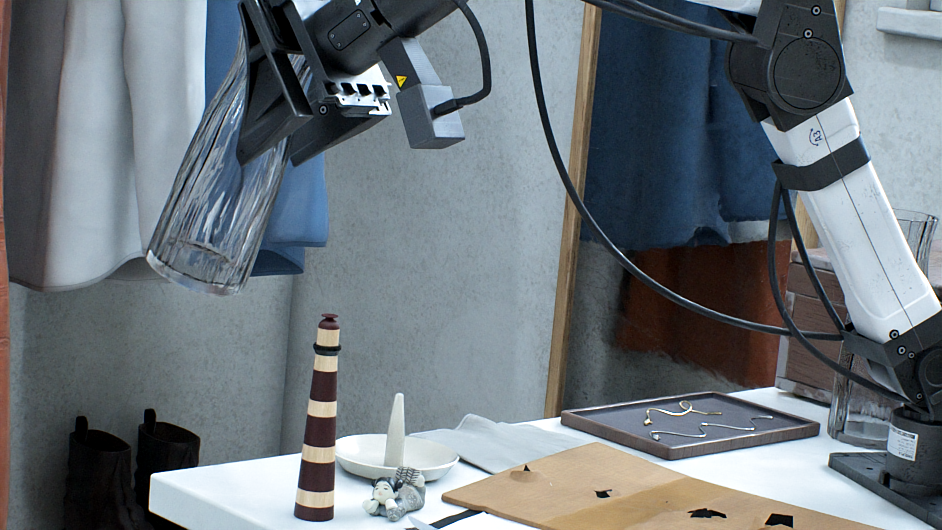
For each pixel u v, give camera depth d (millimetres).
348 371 3428
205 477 1637
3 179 2677
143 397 3363
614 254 1659
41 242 2739
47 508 3280
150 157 2610
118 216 2681
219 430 3476
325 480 1549
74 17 2629
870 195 1672
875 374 1747
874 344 1701
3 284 2579
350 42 1583
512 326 3151
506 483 1669
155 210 2613
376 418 3384
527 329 3129
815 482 1780
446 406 3264
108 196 2664
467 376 3227
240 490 1611
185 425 3428
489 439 1798
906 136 2630
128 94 2664
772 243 1708
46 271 2685
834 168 1656
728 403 2007
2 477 2610
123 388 3334
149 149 2610
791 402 2061
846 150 1656
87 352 3277
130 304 3314
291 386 3535
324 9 1598
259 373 3509
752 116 1690
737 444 1861
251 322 3478
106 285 3277
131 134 2681
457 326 3237
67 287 2668
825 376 2046
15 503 3240
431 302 3277
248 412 3509
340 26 1582
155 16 2590
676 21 1538
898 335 1689
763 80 1619
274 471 1670
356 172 3388
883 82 2651
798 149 1645
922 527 1675
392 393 3353
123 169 2678
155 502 1631
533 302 3117
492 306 3180
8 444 2615
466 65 3194
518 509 1609
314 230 2702
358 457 1714
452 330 3246
